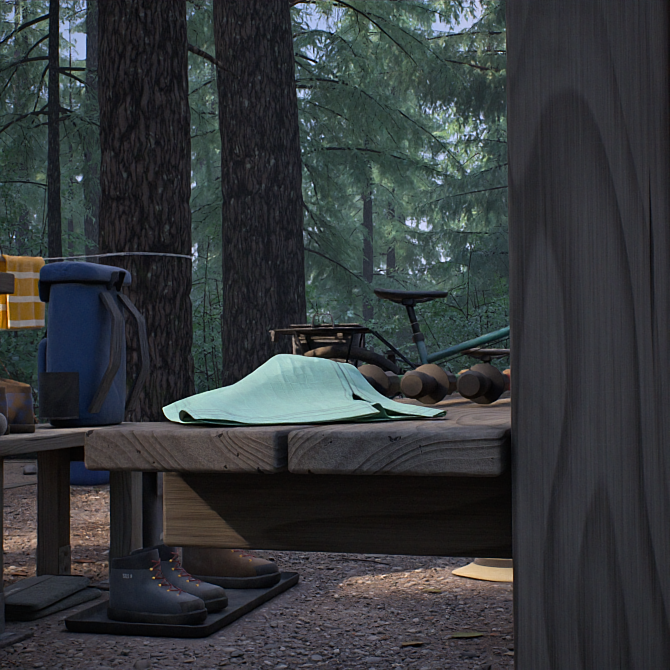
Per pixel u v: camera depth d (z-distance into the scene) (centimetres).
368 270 2550.1
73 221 2590.6
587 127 65.5
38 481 345.8
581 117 65.6
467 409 105.3
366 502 77.8
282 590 324.9
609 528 64.6
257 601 304.1
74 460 350.5
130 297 706.5
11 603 290.9
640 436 64.3
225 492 80.5
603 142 65.3
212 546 80.8
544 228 66.0
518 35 66.7
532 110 66.4
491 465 65.5
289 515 79.2
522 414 66.1
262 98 910.8
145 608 282.7
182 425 77.0
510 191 66.8
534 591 65.6
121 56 715.1
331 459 68.0
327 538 78.4
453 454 66.1
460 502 76.0
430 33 3921.8
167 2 722.3
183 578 297.1
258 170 909.1
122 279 343.0
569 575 65.1
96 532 455.2
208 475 80.9
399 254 3117.6
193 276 3114.3
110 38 717.8
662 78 64.5
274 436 68.7
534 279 66.1
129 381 704.7
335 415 77.3
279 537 79.4
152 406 705.0
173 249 717.2
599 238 65.2
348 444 67.8
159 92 714.4
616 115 65.1
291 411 77.6
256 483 79.9
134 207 708.4
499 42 1829.9
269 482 79.7
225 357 914.4
